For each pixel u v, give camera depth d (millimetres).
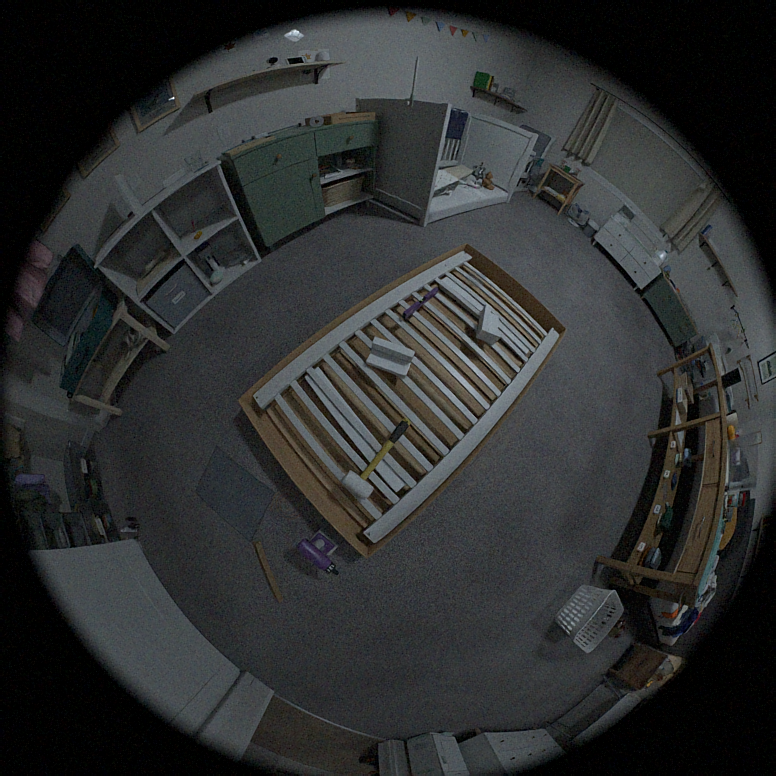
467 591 719
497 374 966
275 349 958
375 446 784
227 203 709
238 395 888
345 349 875
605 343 1144
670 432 756
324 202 1109
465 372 957
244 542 716
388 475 769
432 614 682
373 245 1182
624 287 1463
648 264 1099
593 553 757
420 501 733
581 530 800
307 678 490
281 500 785
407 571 742
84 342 337
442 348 981
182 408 845
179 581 577
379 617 668
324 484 791
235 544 707
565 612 612
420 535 788
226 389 891
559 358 1055
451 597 710
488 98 691
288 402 873
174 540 651
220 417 854
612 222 1167
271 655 523
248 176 575
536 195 1853
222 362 925
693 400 796
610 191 1012
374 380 848
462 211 1351
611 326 1210
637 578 480
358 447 789
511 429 926
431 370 948
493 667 550
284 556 721
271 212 861
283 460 746
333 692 463
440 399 916
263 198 749
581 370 1051
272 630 588
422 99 682
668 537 454
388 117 609
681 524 450
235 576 658
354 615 664
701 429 624
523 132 760
